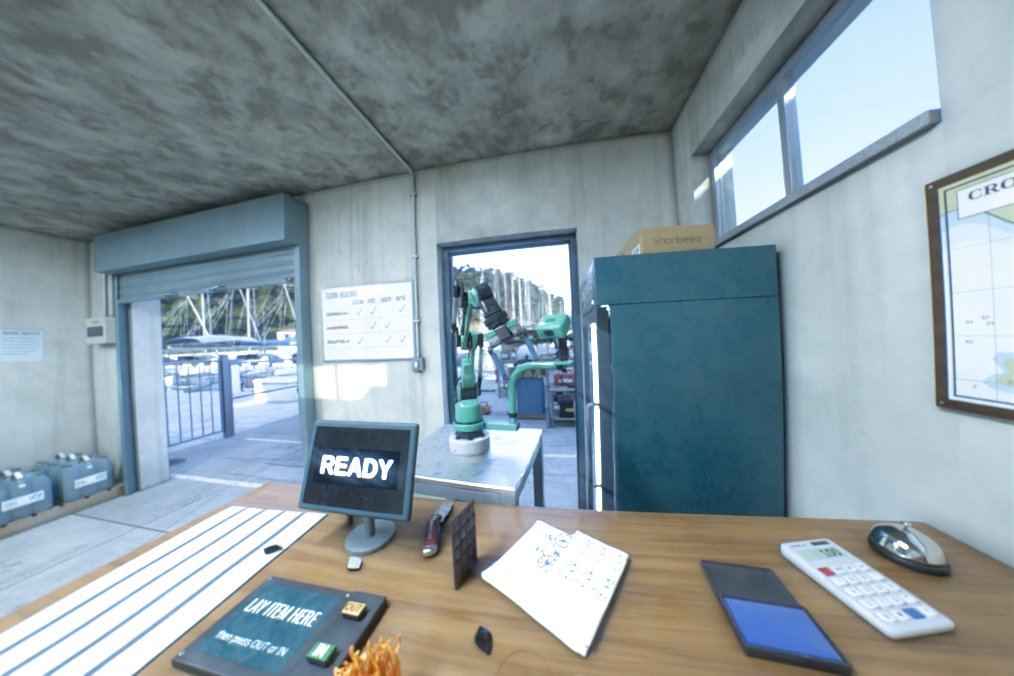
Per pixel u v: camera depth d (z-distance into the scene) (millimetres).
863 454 605
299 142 1477
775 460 811
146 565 468
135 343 2413
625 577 429
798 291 768
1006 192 375
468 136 1530
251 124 1324
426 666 316
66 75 998
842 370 649
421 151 1633
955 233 431
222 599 404
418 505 657
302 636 341
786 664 295
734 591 387
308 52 1007
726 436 837
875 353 575
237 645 329
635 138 1565
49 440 2259
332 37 962
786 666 294
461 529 440
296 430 4150
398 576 449
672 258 863
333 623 355
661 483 874
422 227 1821
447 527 574
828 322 681
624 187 1581
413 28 953
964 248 422
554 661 317
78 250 2457
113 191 1765
